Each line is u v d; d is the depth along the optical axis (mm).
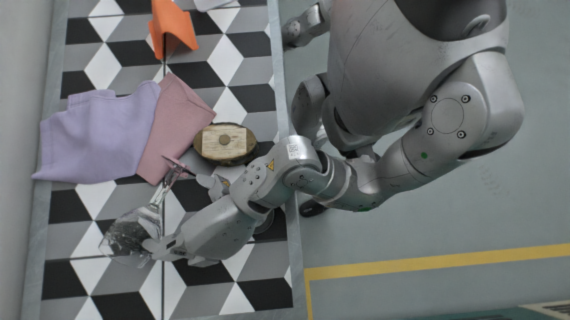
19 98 524
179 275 487
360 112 448
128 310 474
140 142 516
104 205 512
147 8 604
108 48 582
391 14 310
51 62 575
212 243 372
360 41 354
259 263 492
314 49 1557
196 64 575
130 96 552
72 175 503
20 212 506
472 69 283
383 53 329
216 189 414
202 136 489
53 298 478
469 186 1397
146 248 407
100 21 596
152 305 476
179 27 553
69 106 551
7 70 505
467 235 1345
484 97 274
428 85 307
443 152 310
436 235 1344
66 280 484
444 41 289
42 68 582
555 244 1339
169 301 478
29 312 474
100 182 517
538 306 1147
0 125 483
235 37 590
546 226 1357
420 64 303
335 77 490
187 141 522
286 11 1609
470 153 349
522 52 1563
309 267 1308
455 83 292
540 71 1538
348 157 720
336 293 1285
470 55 288
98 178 515
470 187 1396
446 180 1403
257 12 604
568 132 1463
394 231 1347
